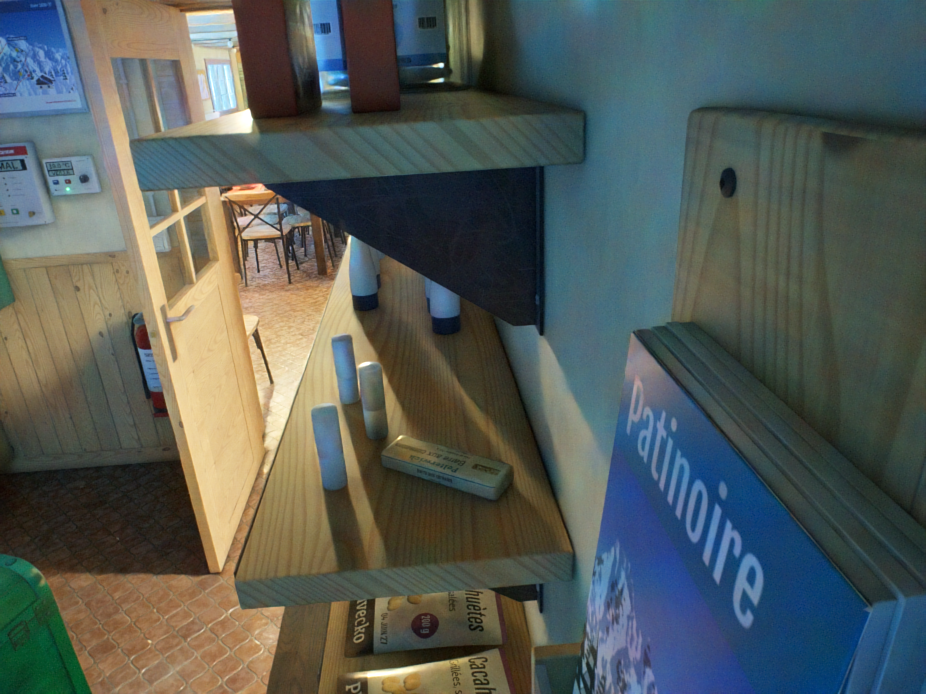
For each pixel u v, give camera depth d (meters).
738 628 0.117
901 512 0.100
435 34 0.619
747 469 0.115
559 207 0.394
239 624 2.282
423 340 0.762
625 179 0.266
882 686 0.091
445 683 0.612
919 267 0.094
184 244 2.430
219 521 2.548
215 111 14.892
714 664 0.125
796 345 0.128
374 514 0.468
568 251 0.379
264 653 2.160
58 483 3.158
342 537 0.446
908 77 0.110
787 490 0.109
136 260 2.022
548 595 0.549
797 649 0.099
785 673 0.102
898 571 0.089
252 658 2.145
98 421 3.186
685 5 0.196
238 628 2.265
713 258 0.162
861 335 0.108
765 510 0.109
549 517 0.454
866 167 0.104
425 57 0.627
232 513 2.726
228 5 2.554
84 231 2.827
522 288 0.472
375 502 0.481
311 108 0.462
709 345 0.161
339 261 6.633
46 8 2.473
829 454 0.115
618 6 0.257
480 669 0.631
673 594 0.145
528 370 0.568
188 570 2.550
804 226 0.122
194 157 0.310
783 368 0.133
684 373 0.151
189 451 2.300
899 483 0.102
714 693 0.125
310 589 0.418
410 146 0.315
